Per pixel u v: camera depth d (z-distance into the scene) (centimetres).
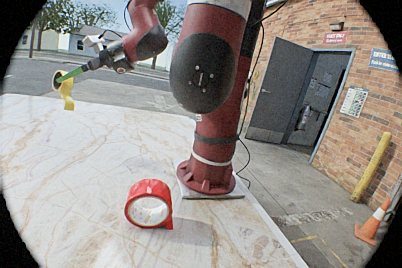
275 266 35.5
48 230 30.6
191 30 26.8
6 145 49.9
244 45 44.7
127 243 33.7
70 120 82.2
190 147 84.9
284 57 320.4
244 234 42.7
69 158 54.5
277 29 429.8
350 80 253.3
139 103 455.5
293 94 349.5
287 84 340.3
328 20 291.1
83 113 95.0
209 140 51.2
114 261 29.5
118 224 37.3
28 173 42.8
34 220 31.3
